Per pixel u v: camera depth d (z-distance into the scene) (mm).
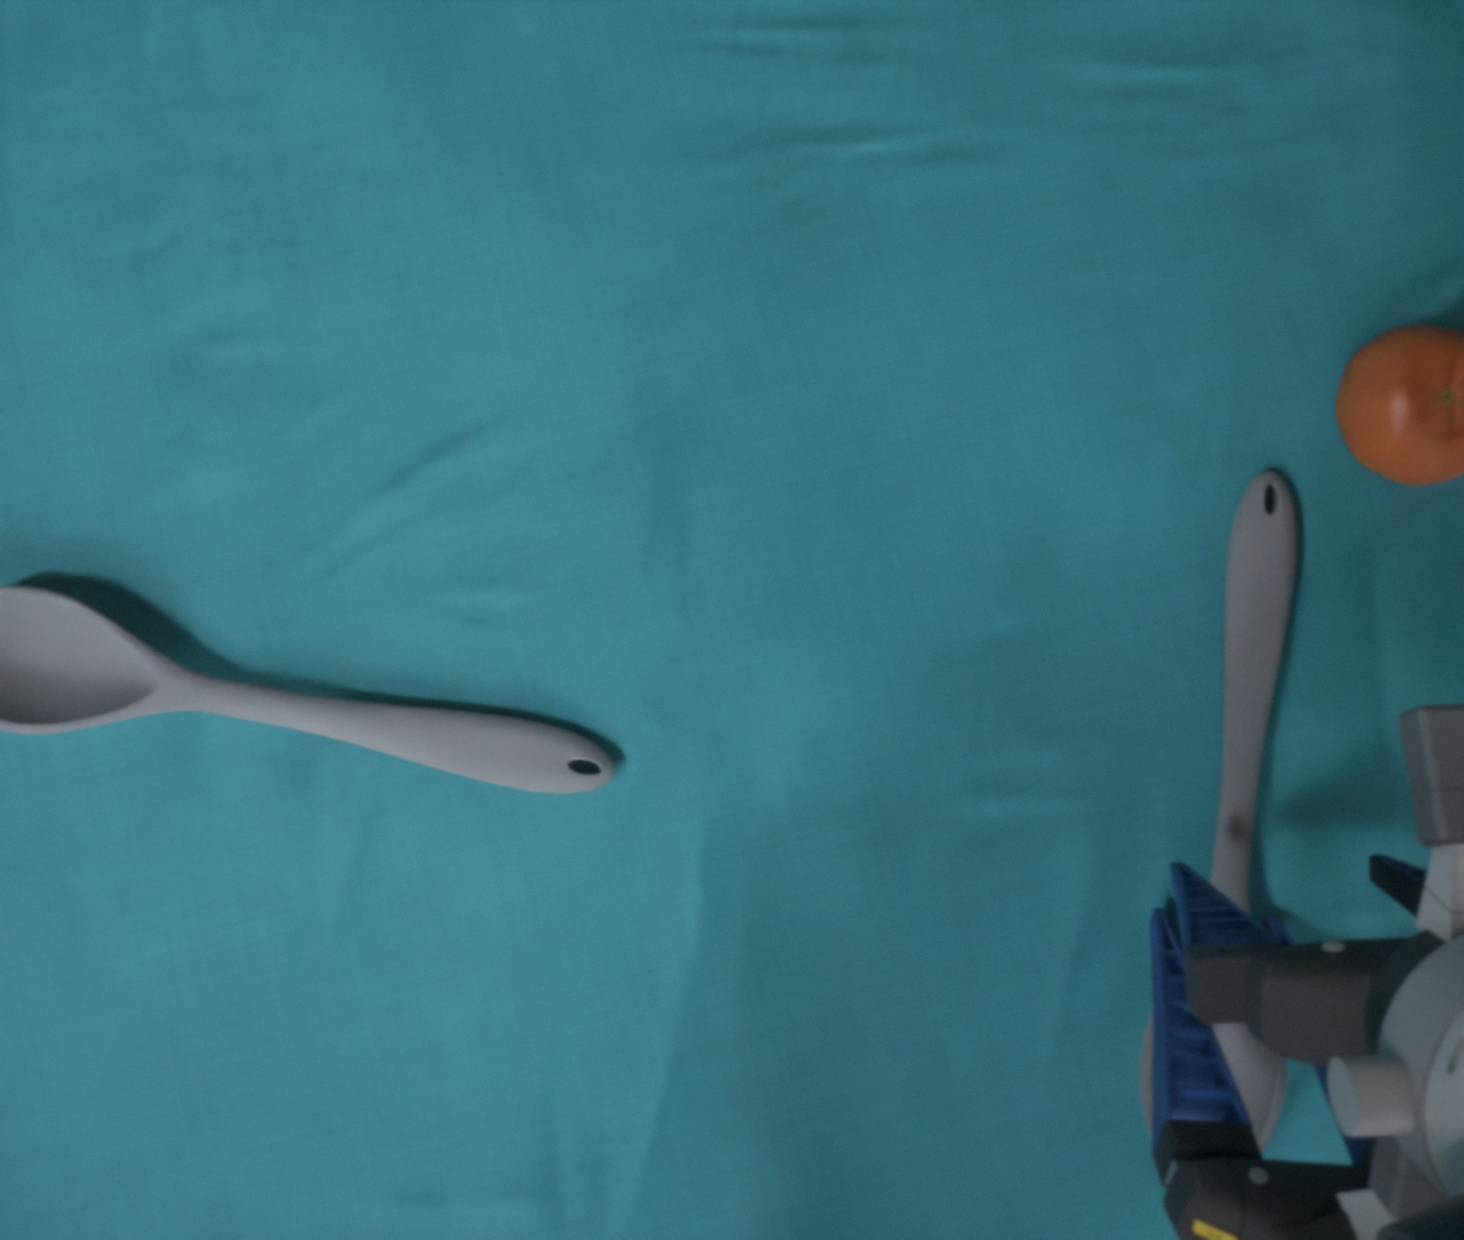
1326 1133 672
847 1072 673
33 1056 671
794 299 710
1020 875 683
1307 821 687
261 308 707
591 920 679
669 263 711
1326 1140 672
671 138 717
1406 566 699
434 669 690
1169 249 714
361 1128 669
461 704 689
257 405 702
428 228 712
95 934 677
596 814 684
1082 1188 669
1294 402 707
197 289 708
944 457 702
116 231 710
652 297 709
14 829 681
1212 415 706
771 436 703
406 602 693
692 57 722
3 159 713
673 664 691
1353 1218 517
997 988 678
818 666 692
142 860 680
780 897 681
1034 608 696
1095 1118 672
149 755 685
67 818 682
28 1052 671
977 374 707
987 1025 676
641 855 682
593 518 698
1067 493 701
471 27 722
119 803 683
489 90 719
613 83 720
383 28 722
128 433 700
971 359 707
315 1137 668
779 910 680
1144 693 692
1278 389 707
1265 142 720
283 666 690
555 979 676
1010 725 690
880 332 708
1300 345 710
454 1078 671
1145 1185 669
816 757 688
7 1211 664
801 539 698
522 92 719
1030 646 694
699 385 705
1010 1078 674
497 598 694
